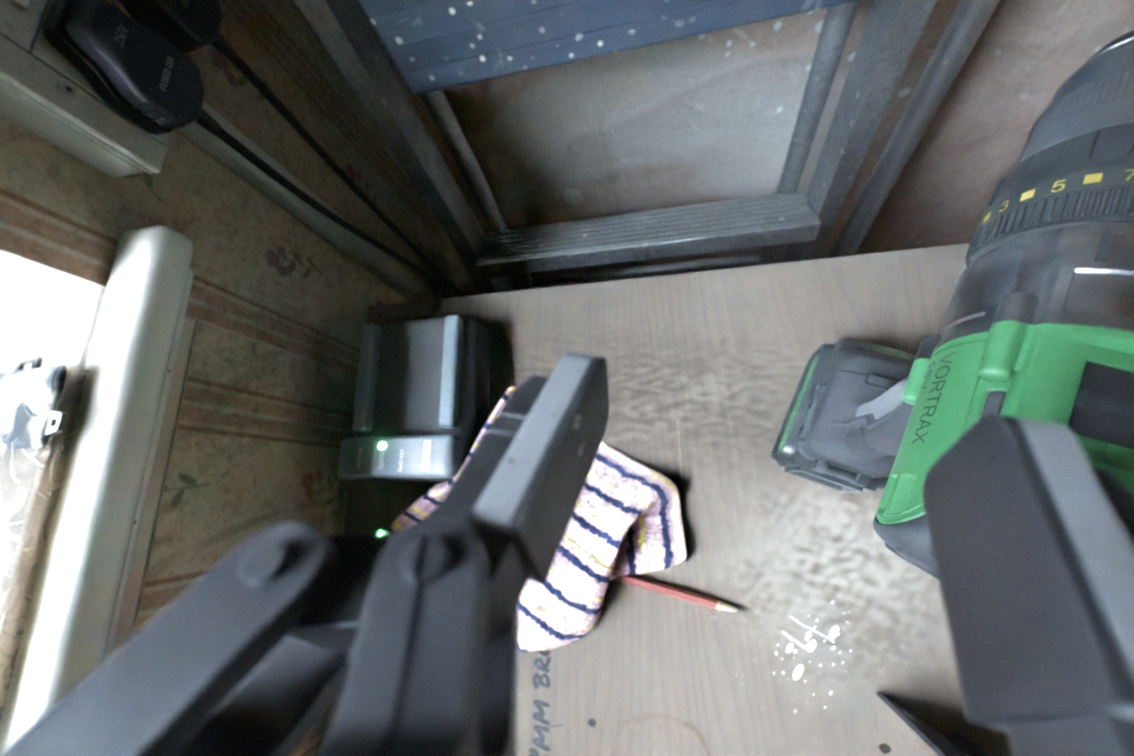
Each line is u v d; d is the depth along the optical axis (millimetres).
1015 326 121
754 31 413
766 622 307
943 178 614
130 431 219
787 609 306
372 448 332
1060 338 115
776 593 310
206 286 293
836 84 469
